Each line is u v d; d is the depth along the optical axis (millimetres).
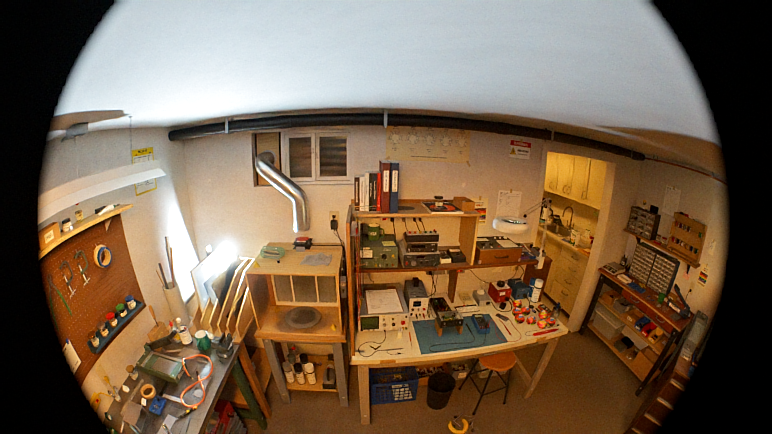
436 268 1680
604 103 606
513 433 1422
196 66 437
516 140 1793
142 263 1162
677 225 1407
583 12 198
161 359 977
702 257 1060
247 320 1492
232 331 1379
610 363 1835
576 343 2272
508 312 1773
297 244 1737
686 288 1243
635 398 1258
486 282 2096
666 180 1588
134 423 514
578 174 2844
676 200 1463
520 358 2223
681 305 1246
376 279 2019
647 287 1697
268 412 1555
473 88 793
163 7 171
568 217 3433
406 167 1796
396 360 1390
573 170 2937
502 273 2107
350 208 1421
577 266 2600
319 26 355
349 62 573
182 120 1215
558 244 2988
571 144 1667
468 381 2026
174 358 1020
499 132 1588
